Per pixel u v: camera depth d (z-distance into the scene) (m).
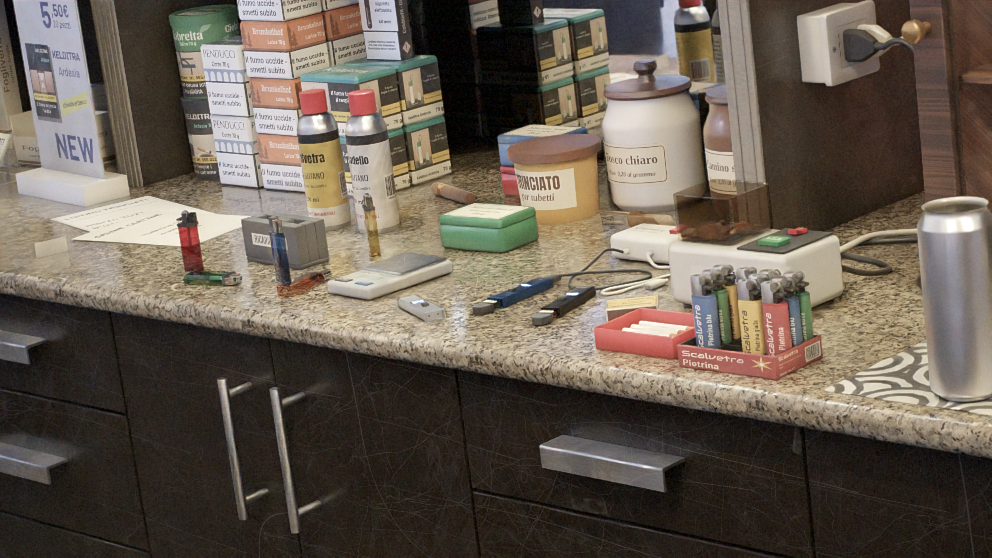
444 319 2.555
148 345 2.881
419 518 2.605
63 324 2.999
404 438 2.587
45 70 3.447
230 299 2.753
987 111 2.511
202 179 3.451
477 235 2.820
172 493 2.927
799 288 2.237
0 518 3.231
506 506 2.499
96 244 3.124
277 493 2.775
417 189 3.211
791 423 2.161
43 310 3.023
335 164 3.020
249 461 2.798
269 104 3.276
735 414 2.206
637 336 2.334
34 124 3.781
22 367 3.093
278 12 3.210
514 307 2.567
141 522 2.992
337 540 2.718
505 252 2.810
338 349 2.593
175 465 2.907
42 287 2.966
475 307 2.551
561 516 2.443
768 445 2.219
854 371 2.204
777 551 2.246
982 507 2.063
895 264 2.547
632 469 2.304
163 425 2.902
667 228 2.699
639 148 2.886
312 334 2.611
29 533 3.189
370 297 2.665
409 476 2.598
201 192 3.369
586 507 2.414
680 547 2.335
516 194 3.085
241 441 2.798
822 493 2.188
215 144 3.384
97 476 3.035
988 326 2.053
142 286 2.867
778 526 2.236
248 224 2.907
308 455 2.715
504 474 2.488
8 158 3.819
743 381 2.216
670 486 2.322
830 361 2.243
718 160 2.797
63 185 3.403
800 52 2.660
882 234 2.647
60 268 3.014
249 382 2.754
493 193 3.129
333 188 3.023
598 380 2.318
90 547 3.091
